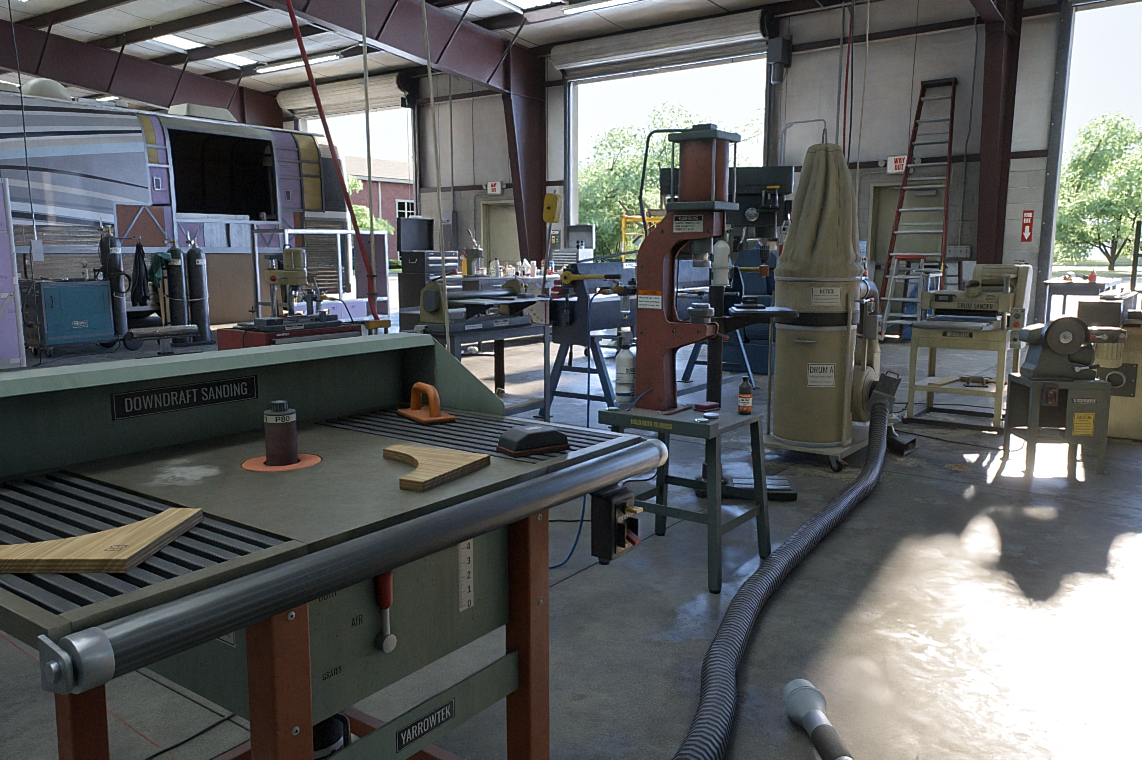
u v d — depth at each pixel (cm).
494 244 1713.2
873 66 1256.7
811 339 514.3
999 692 262.1
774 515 430.9
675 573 354.4
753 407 720.4
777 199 434.2
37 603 97.2
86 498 136.1
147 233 1417.0
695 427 325.9
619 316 699.6
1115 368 595.2
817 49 1301.6
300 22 1527.9
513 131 1524.5
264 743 117.9
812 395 518.5
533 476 151.3
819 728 226.2
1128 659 284.1
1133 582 348.2
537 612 159.9
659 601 326.6
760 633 300.0
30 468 151.9
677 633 299.8
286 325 494.7
